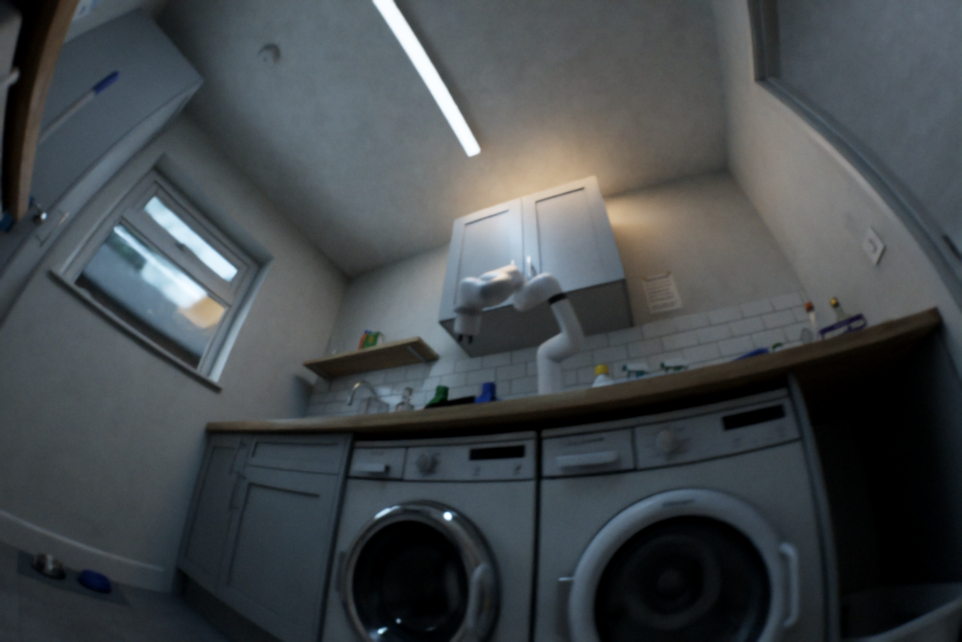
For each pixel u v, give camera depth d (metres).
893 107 0.943
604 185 1.939
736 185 1.581
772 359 0.601
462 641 0.586
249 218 2.006
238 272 2.083
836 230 0.804
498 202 2.133
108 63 0.774
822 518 0.418
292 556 0.932
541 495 0.754
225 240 1.988
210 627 0.896
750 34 0.836
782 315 1.142
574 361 1.521
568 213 1.580
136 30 0.854
